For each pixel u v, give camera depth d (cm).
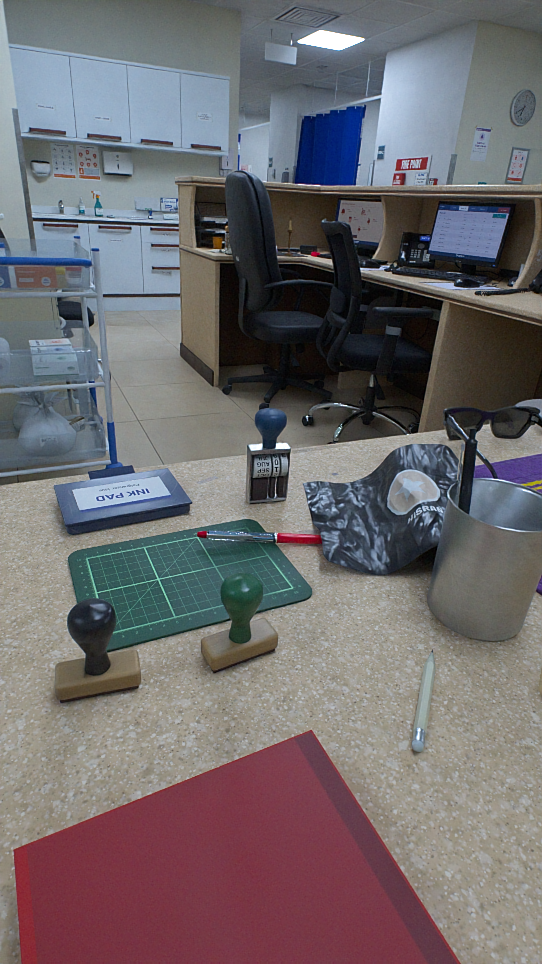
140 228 533.8
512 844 28.0
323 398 340.9
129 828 25.4
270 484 57.4
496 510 43.9
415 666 38.5
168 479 58.8
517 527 43.4
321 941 21.9
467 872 26.7
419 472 56.3
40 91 476.2
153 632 39.7
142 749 31.6
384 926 22.5
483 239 266.2
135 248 538.7
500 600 39.1
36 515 53.6
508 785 30.8
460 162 578.7
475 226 268.9
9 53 418.1
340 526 54.4
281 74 787.5
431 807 29.4
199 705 34.5
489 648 40.5
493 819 29.1
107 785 29.6
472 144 575.0
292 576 46.6
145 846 24.7
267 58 595.3
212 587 44.7
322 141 810.8
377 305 329.0
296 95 848.2
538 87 575.8
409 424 294.5
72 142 518.6
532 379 265.3
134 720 33.3
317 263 317.0
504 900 25.7
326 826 25.9
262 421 53.0
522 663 39.3
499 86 558.6
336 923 22.5
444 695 36.3
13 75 464.7
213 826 25.7
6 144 441.4
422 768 31.5
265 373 363.5
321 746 29.8
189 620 41.0
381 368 241.5
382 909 23.0
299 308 356.5
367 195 339.5
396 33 576.7
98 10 494.3
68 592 43.6
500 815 29.3
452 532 39.7
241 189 265.2
